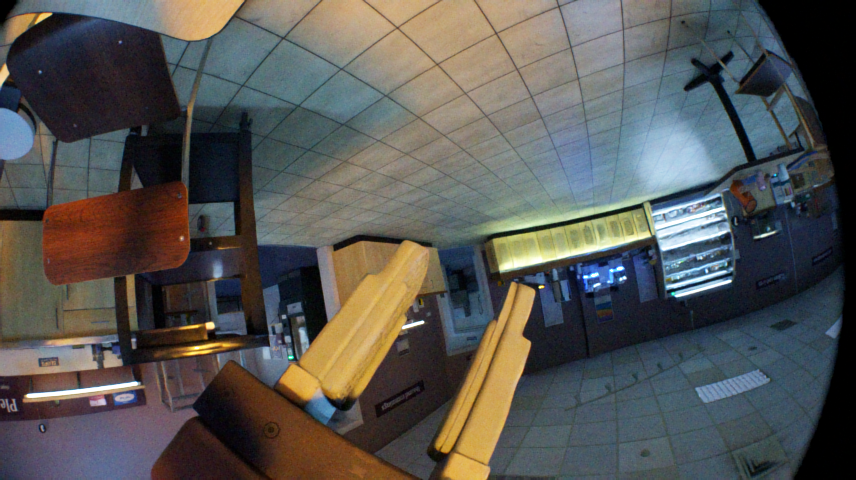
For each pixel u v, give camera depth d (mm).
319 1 755
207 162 1240
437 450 85
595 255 5103
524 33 984
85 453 1387
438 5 839
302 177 2046
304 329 5485
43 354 1328
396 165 2152
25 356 1181
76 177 1141
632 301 5558
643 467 1827
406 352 4946
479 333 8094
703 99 1285
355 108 1412
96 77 369
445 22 926
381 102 1400
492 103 1517
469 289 11185
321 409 97
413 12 866
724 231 3780
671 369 3491
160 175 1204
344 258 4002
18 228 1020
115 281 824
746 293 3746
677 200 4220
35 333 1054
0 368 935
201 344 947
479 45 1062
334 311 4019
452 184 2713
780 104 846
